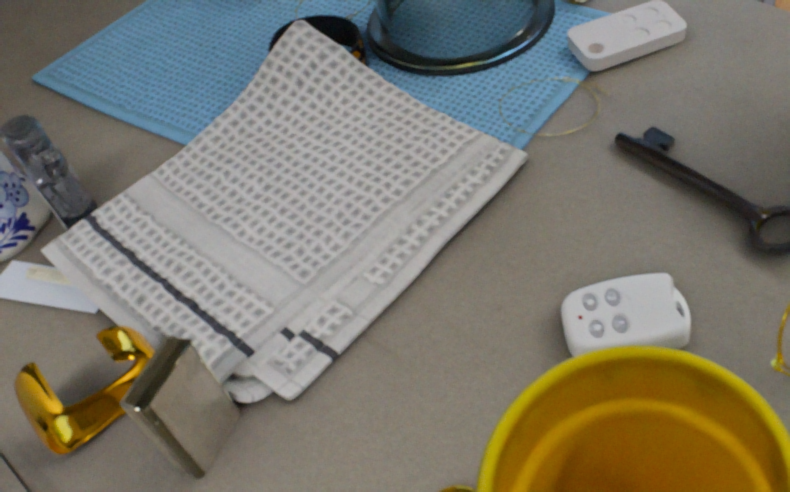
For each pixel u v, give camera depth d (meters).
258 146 0.530
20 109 0.613
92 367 0.444
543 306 0.438
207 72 0.614
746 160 0.494
